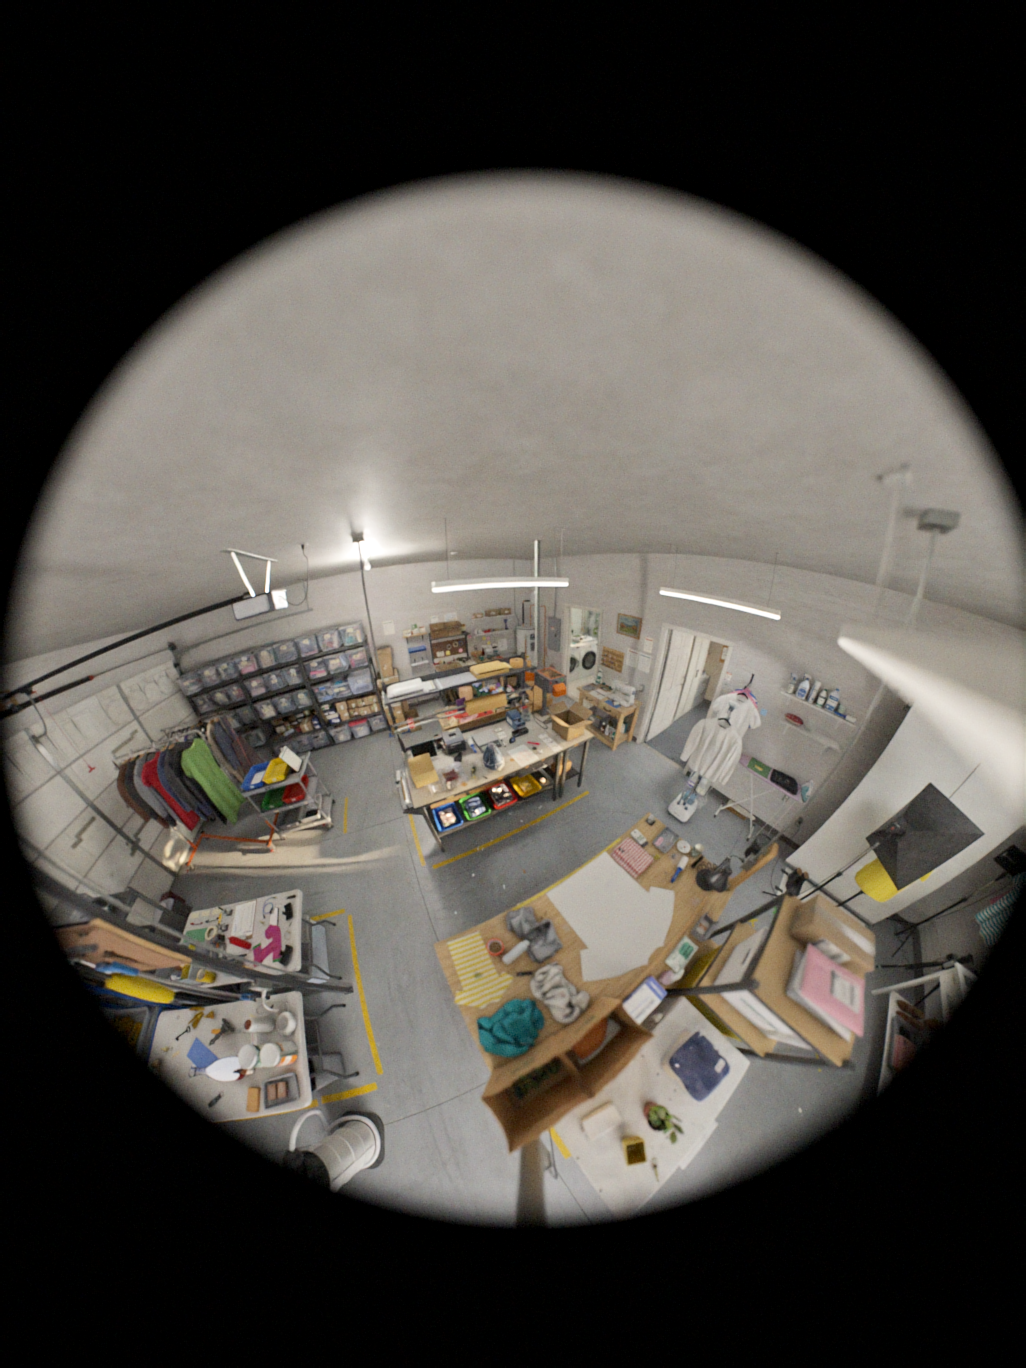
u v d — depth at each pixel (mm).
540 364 228
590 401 330
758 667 1984
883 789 765
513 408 370
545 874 2047
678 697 4020
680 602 2640
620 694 3685
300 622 3178
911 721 583
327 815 2249
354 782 3010
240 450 206
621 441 488
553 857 2219
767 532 877
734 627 2125
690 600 2511
